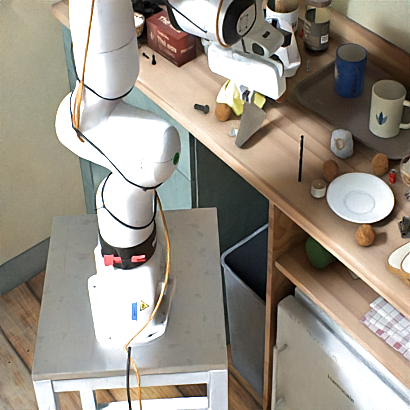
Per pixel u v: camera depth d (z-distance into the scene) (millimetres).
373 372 1892
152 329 1597
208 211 1849
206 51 2191
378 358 1798
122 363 1554
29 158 2640
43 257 2858
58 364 1556
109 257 1559
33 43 2457
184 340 1589
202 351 1569
